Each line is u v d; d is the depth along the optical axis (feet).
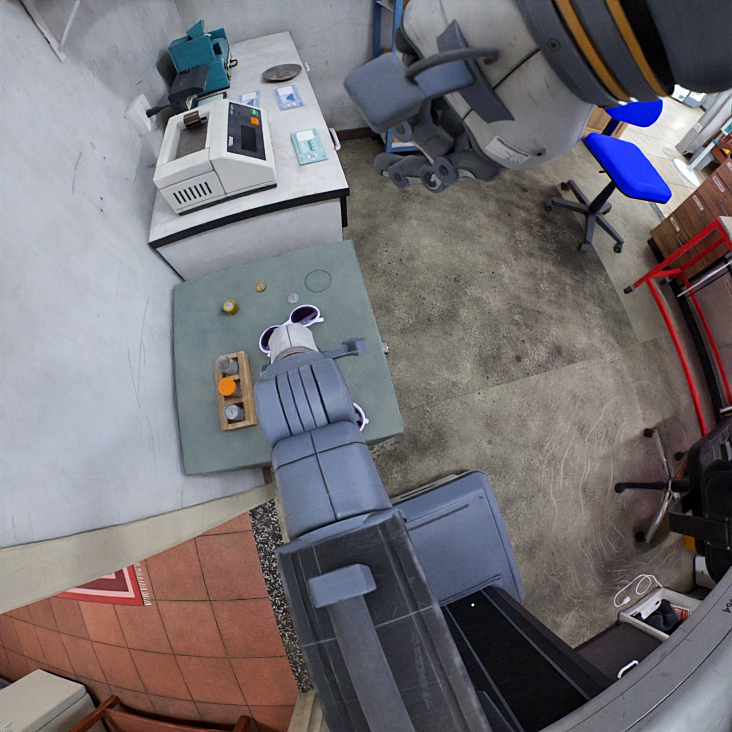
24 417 0.799
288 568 0.448
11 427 0.726
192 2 2.194
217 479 2.424
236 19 2.689
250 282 2.211
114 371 1.441
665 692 0.325
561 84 0.197
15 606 0.482
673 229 3.904
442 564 2.794
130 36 1.377
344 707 0.300
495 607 2.211
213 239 2.121
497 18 0.171
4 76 0.485
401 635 0.359
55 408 0.975
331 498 0.517
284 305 2.148
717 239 2.950
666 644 0.476
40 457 0.836
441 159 0.443
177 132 1.761
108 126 1.379
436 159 0.450
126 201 1.681
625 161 3.106
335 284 2.177
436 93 0.243
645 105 2.436
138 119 1.660
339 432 0.630
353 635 0.285
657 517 3.081
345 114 4.949
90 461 1.117
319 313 2.057
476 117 0.306
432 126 0.428
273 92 2.388
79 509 0.963
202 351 2.083
